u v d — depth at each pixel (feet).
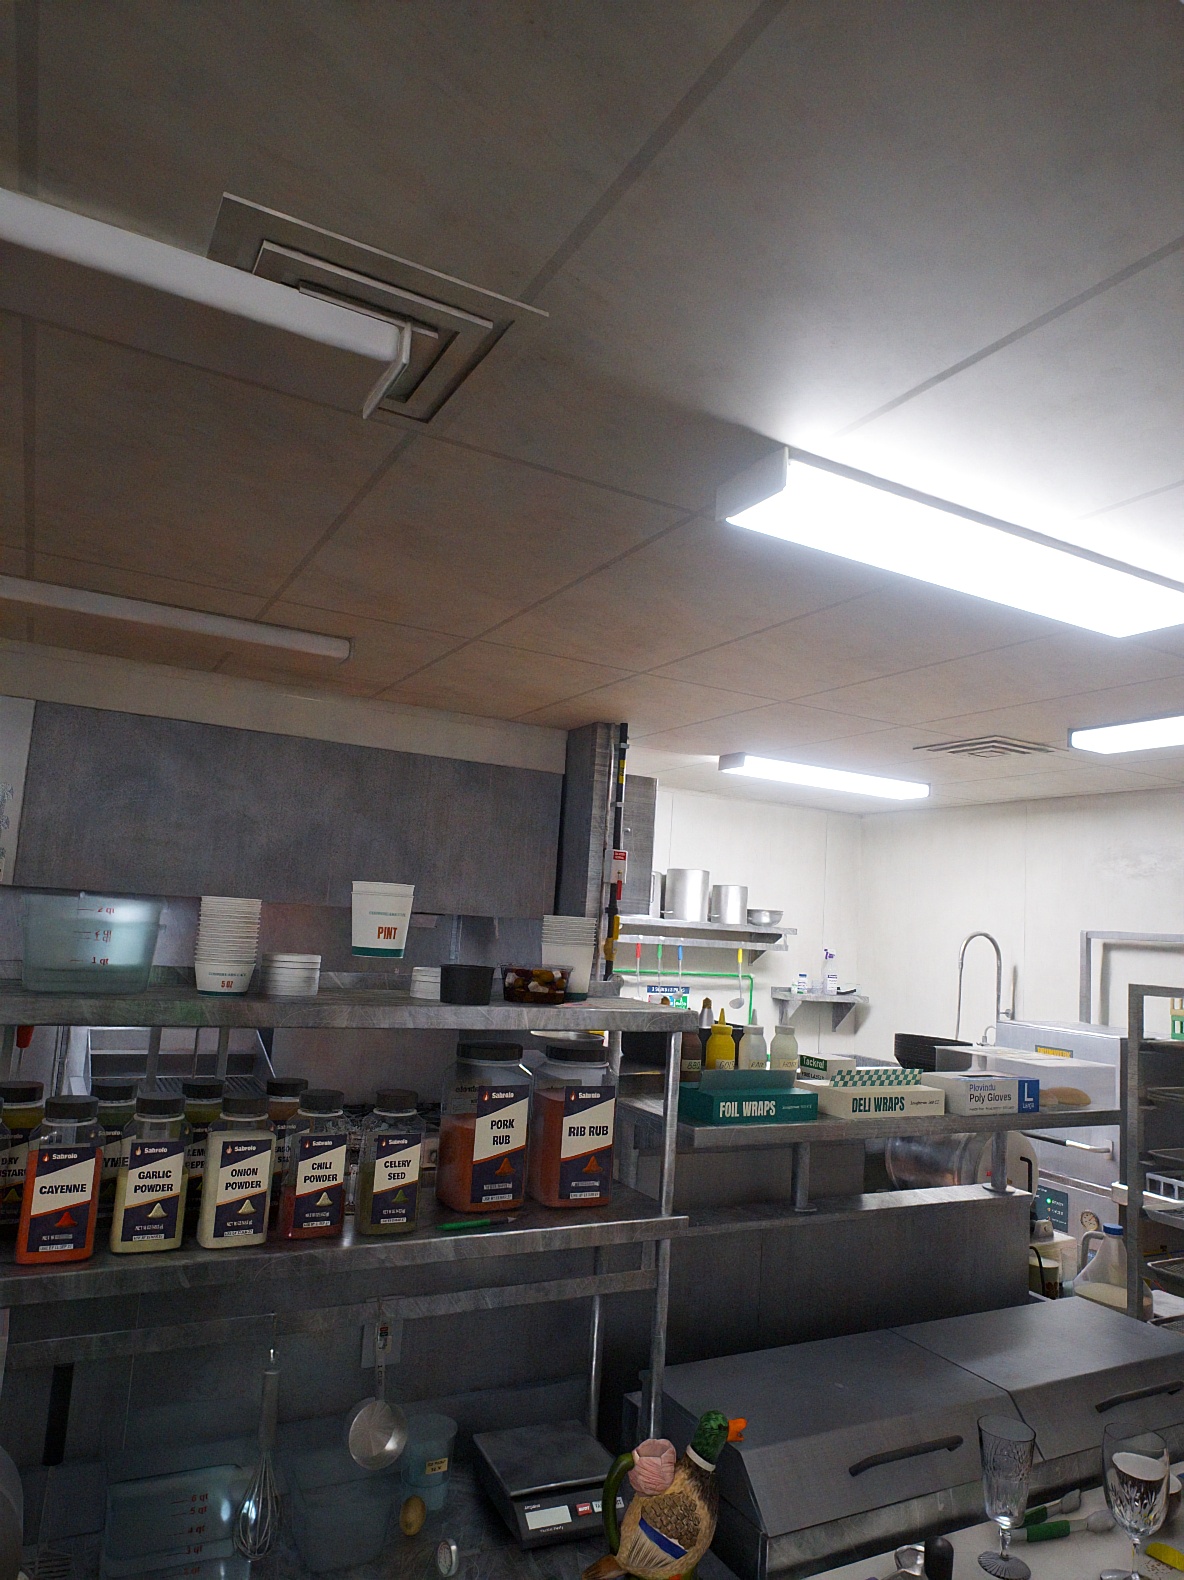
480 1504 5.471
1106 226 3.961
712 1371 6.155
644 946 19.886
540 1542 5.096
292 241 4.367
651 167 3.808
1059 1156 15.086
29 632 11.356
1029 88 3.352
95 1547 4.903
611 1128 5.786
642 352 5.037
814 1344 6.665
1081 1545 5.398
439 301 4.727
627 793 14.519
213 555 8.419
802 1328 7.238
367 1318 4.842
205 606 9.902
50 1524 4.803
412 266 4.439
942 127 3.534
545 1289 5.282
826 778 16.601
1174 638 8.952
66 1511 4.964
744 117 3.547
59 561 8.830
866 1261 7.557
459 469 6.493
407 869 13.756
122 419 6.109
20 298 4.489
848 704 12.255
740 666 10.835
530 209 4.075
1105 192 3.786
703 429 5.770
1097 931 17.072
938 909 20.573
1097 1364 6.639
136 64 3.489
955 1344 6.819
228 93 3.589
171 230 4.347
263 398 5.743
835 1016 21.965
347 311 4.702
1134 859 17.023
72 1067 15.097
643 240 4.216
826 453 5.960
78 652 12.025
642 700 12.763
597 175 3.867
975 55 3.241
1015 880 19.038
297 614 9.970
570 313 4.754
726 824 21.022
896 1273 7.686
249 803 12.843
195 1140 5.000
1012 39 3.176
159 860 12.300
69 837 11.859
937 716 12.586
